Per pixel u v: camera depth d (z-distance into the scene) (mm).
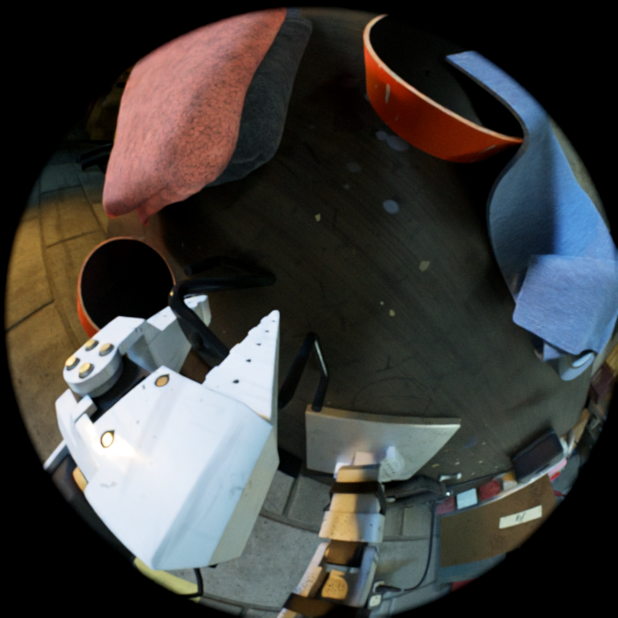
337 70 59
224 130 52
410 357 141
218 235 135
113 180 66
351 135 85
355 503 121
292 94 75
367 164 92
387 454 171
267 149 82
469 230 92
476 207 84
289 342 162
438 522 347
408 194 94
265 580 100
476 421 154
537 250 69
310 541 199
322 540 208
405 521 315
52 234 150
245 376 51
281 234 125
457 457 191
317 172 101
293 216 117
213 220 130
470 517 263
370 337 142
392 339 138
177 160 53
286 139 94
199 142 50
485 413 146
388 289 124
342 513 114
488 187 74
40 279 115
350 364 157
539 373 109
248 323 164
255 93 55
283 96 64
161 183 62
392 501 277
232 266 135
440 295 115
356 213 108
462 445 177
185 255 151
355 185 100
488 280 100
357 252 118
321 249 123
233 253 139
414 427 158
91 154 282
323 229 117
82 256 228
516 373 119
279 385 189
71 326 166
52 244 151
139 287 126
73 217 218
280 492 259
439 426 151
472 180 76
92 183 305
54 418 73
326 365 156
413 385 151
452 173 79
